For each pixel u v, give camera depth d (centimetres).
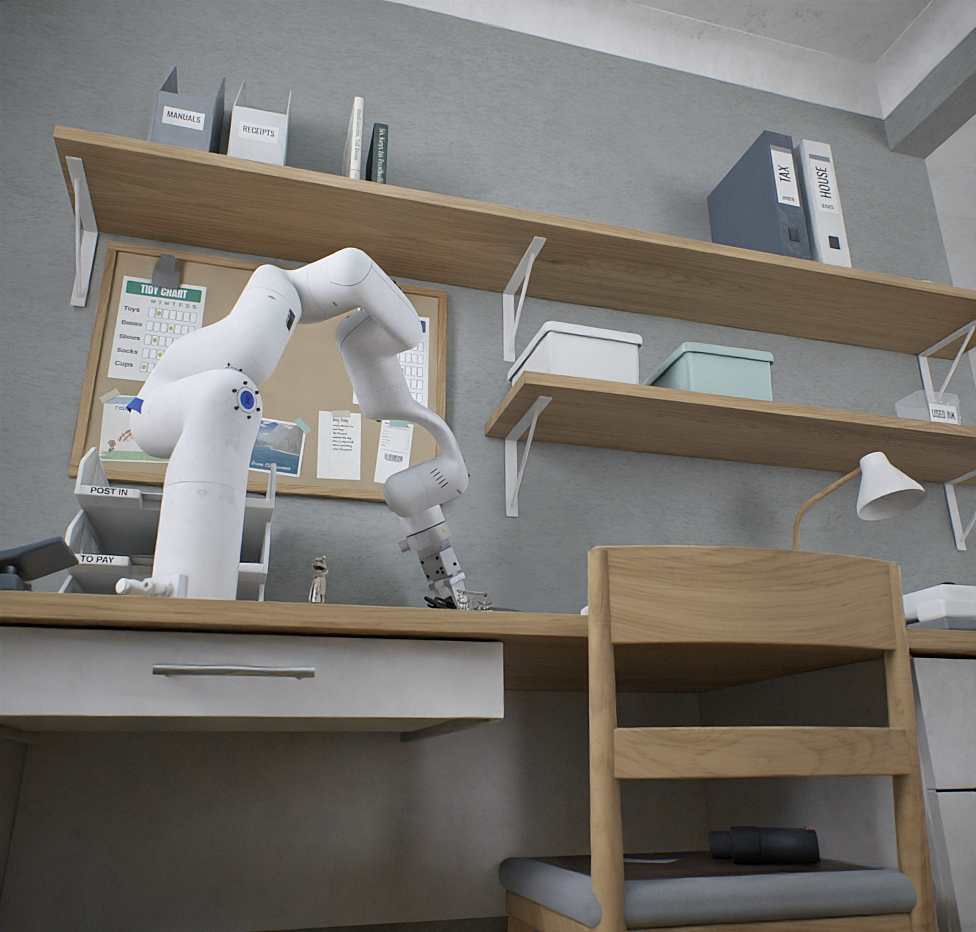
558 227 165.6
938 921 104.7
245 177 150.5
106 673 84.1
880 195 235.2
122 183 151.5
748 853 104.2
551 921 99.0
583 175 206.0
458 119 200.4
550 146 206.0
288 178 151.0
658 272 180.9
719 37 228.1
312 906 132.4
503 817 145.3
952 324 203.8
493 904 140.2
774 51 232.9
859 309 196.6
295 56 192.7
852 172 235.0
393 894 136.3
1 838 118.8
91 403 151.9
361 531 160.2
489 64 209.1
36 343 154.2
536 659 114.5
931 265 231.7
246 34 190.8
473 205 160.8
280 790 136.6
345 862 135.9
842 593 98.4
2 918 120.6
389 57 200.6
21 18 175.5
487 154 199.5
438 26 208.4
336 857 135.7
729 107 229.2
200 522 98.7
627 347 162.5
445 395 173.1
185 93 181.0
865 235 228.0
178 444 102.5
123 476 149.1
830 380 207.1
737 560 95.4
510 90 208.3
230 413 103.9
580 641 100.1
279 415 161.9
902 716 98.3
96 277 161.6
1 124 166.4
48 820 126.1
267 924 129.9
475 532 166.8
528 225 164.9
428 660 93.8
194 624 85.7
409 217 161.9
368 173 173.4
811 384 204.9
